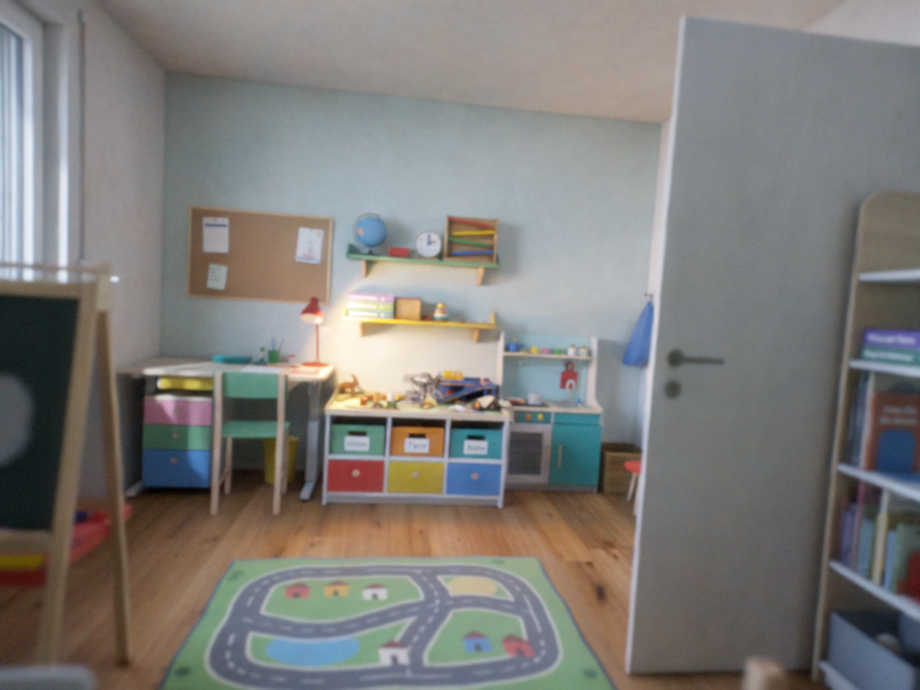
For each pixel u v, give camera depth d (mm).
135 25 2968
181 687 1679
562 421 3663
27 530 1389
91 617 2013
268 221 3662
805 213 1830
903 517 1697
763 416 1863
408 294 3808
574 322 3950
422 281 3812
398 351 3828
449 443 3312
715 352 1822
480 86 3453
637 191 3931
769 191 1807
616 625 2156
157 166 3486
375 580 2371
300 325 3744
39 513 1396
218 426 2958
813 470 1905
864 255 1812
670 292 1784
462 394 3585
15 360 1423
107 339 1538
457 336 3866
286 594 2221
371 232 3542
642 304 3995
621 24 2630
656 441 1816
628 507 3485
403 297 3805
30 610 2039
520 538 2908
